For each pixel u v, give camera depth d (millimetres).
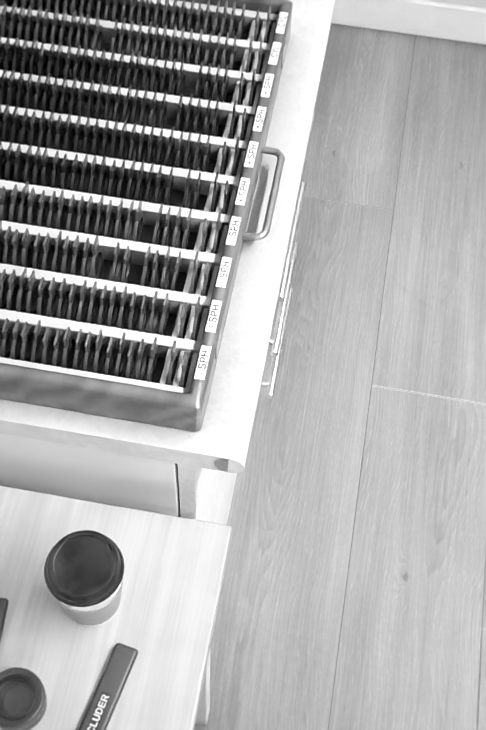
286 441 1876
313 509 1806
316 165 2242
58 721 871
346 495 1822
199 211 1025
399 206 2185
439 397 1935
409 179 2227
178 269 997
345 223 2156
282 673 1651
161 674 894
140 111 1126
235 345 984
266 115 1084
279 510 1803
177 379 924
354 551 1766
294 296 2052
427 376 1959
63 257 976
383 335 2007
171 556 952
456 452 1873
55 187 1045
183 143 1073
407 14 2429
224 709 1618
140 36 1140
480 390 1945
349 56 2431
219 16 1181
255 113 1085
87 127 1052
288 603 1713
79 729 861
